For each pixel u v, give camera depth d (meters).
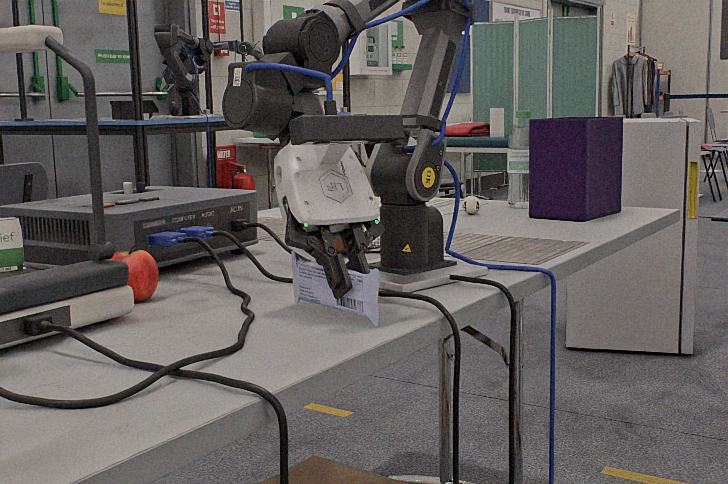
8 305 0.834
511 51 7.555
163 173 5.557
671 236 3.141
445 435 2.040
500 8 9.115
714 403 2.720
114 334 0.908
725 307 3.931
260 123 0.942
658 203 3.135
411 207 1.133
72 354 0.838
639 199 3.151
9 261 1.028
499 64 7.591
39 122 3.881
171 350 0.844
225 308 1.012
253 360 0.806
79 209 1.172
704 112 12.902
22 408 0.691
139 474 0.598
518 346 1.905
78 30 4.945
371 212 0.959
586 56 7.177
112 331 0.920
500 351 1.896
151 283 1.046
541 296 4.225
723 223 6.450
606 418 2.614
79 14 4.943
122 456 0.592
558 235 1.489
